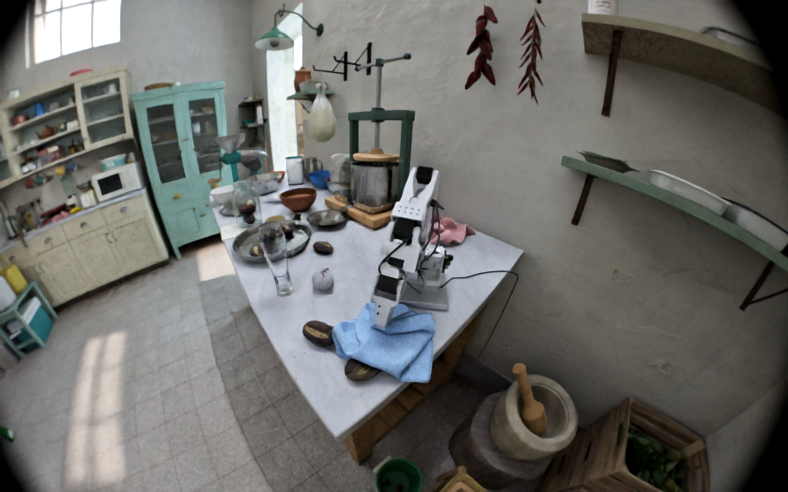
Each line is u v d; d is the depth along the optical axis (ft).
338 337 1.118
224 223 2.596
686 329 1.042
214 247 7.453
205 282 5.681
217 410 2.809
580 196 1.672
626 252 1.466
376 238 2.337
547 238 2.068
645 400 1.392
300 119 9.945
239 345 4.059
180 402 2.721
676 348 1.127
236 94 6.750
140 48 3.478
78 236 3.475
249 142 8.031
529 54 1.378
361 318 1.312
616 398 1.697
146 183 5.657
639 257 1.373
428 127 2.669
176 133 5.167
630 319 1.526
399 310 1.395
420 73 2.412
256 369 3.654
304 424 2.914
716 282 0.782
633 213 1.336
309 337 1.171
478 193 2.517
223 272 6.172
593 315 1.849
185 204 6.189
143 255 5.379
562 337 2.188
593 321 1.858
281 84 6.175
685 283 1.038
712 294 0.818
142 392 2.597
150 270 5.816
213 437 2.406
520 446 1.548
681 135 0.804
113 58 2.977
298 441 2.661
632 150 1.183
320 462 2.431
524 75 1.519
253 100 6.253
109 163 3.867
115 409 2.088
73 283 3.555
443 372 3.154
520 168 2.046
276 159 7.333
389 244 1.136
